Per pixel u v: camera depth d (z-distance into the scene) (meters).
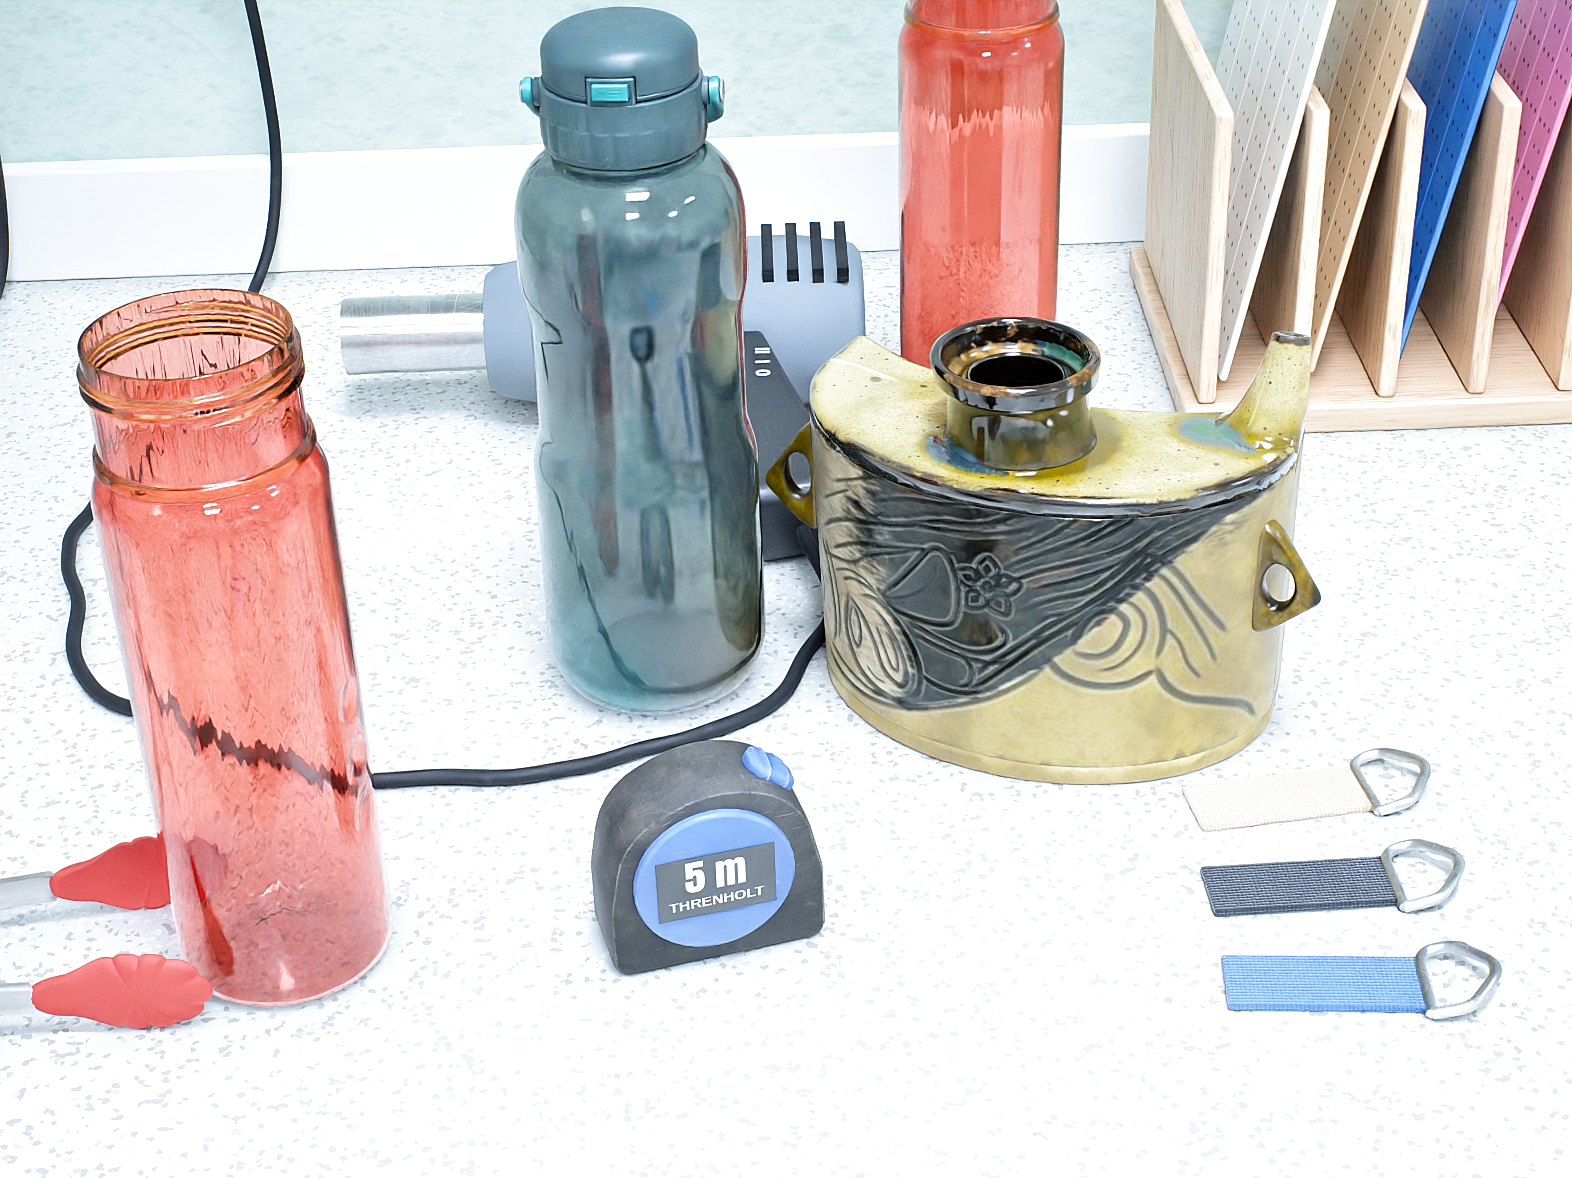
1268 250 1.149
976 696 0.893
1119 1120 0.757
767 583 1.026
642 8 0.852
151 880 0.853
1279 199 1.120
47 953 0.838
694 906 0.807
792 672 0.959
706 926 0.813
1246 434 0.871
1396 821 0.878
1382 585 1.011
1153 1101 0.763
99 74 1.261
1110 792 0.898
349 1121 0.766
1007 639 0.876
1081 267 1.279
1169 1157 0.743
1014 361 0.884
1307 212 1.071
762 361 1.086
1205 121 1.073
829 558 0.924
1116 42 1.265
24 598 1.033
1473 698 0.941
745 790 0.795
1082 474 0.856
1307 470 1.093
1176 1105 0.762
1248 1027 0.790
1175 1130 0.753
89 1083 0.784
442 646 0.993
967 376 0.869
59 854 0.884
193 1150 0.757
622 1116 0.764
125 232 1.287
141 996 0.794
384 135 1.282
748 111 1.279
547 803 0.902
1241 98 1.150
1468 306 1.112
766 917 0.818
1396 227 1.076
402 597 1.025
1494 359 1.148
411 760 0.927
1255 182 1.107
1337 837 0.872
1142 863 0.862
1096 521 0.844
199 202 1.280
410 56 1.260
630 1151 0.752
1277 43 1.101
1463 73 1.091
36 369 1.214
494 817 0.896
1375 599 1.002
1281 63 1.090
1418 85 1.148
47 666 0.988
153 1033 0.803
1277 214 1.126
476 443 1.136
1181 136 1.136
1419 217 1.123
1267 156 1.093
